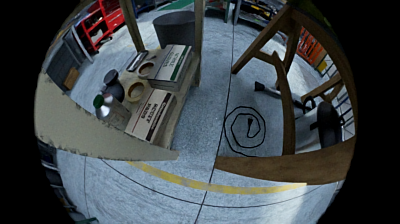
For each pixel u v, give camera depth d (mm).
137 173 533
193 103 698
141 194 482
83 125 54
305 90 795
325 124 236
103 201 401
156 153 251
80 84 812
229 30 1095
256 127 644
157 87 427
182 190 511
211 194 502
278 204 423
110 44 1086
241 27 1180
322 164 79
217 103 700
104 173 502
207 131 636
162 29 452
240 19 1358
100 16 640
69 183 333
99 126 75
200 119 661
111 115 268
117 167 533
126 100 423
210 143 611
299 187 442
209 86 745
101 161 532
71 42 479
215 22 1189
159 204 467
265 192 481
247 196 485
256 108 692
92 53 1086
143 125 323
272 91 714
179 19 593
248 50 581
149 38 1013
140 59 516
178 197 493
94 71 867
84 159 511
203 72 791
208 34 1020
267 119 664
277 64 458
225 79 771
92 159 525
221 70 803
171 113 396
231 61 848
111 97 267
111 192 453
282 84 411
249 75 798
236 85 755
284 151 313
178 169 556
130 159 139
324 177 57
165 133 377
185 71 456
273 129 638
